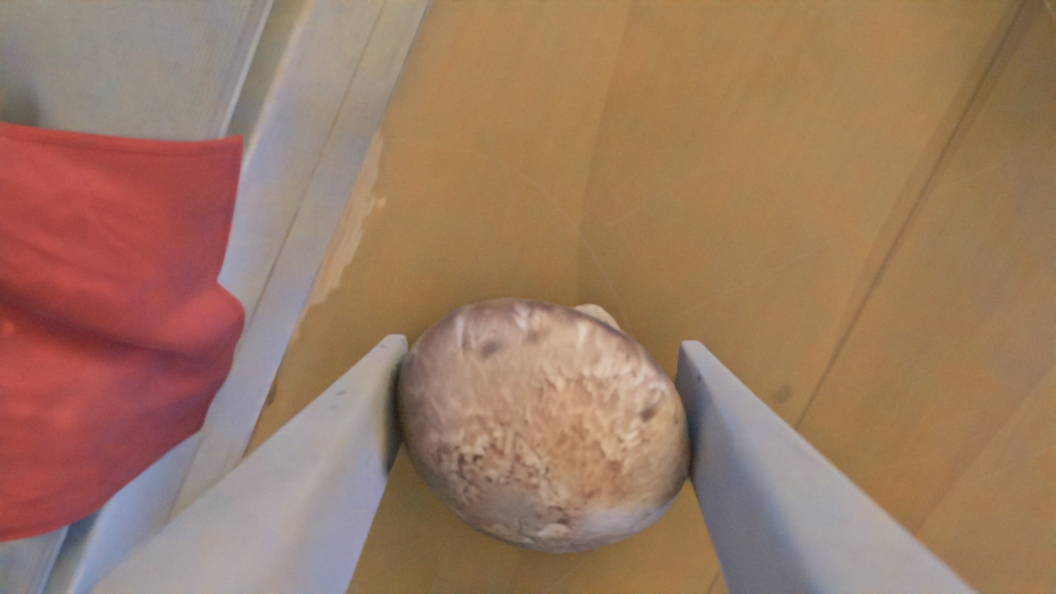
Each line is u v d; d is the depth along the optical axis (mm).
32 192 368
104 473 434
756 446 83
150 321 406
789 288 126
